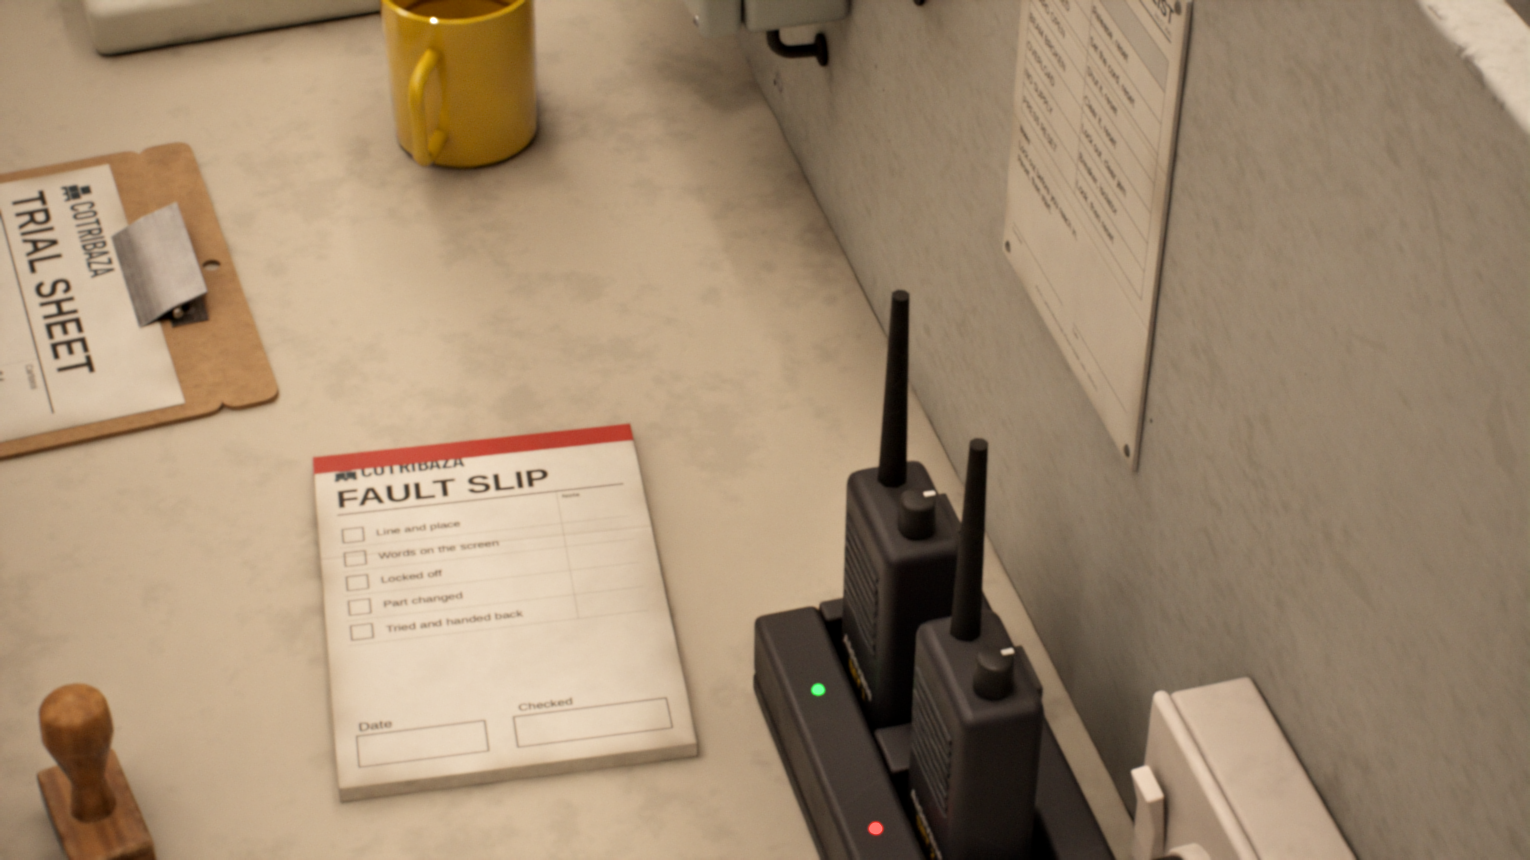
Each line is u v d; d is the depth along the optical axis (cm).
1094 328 109.3
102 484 130.0
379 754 116.5
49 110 153.4
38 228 144.5
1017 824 106.3
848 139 140.8
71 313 139.1
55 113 153.2
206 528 127.9
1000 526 126.9
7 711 118.7
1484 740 83.1
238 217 146.4
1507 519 79.2
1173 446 103.9
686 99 156.4
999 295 121.2
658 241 146.1
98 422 132.9
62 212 145.6
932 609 110.8
